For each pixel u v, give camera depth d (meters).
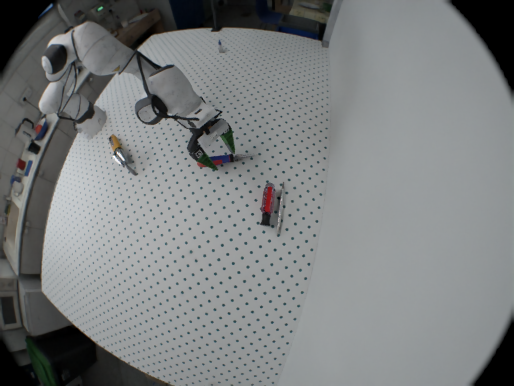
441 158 0.140
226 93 0.705
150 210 0.597
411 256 0.174
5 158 0.509
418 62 0.152
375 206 0.291
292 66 0.752
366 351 0.184
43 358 0.404
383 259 0.233
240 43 0.803
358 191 0.369
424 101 0.161
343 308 0.301
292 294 0.539
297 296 0.537
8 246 0.536
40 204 0.794
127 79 0.763
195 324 0.515
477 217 0.082
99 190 0.615
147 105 0.378
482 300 0.051
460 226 0.104
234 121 0.670
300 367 0.364
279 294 0.540
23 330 0.442
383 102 0.282
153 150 0.648
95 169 0.637
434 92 0.136
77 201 0.606
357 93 0.416
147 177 0.624
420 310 0.127
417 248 0.166
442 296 0.104
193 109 0.420
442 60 0.099
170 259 0.562
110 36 0.236
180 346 0.494
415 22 0.116
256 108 0.685
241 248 0.571
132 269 0.551
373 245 0.271
